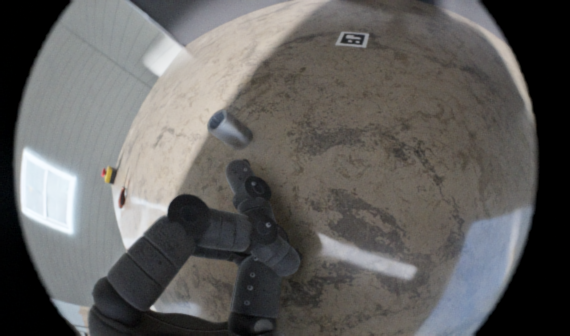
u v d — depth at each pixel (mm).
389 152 124
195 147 246
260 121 200
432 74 115
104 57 934
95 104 1087
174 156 272
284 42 247
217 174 203
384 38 159
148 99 617
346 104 157
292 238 138
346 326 85
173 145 288
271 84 216
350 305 93
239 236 81
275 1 362
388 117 132
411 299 70
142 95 1652
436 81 111
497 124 54
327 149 151
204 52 434
